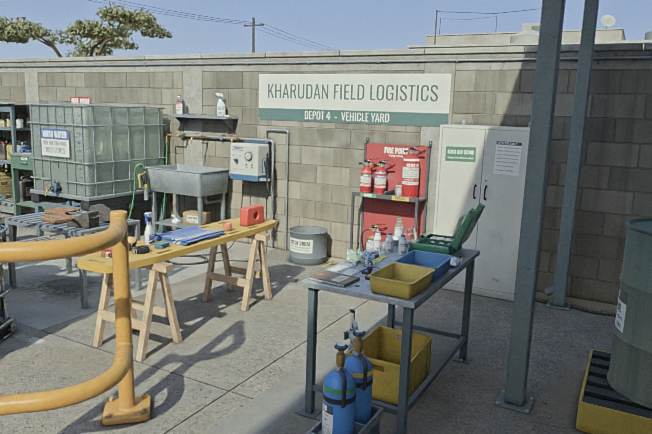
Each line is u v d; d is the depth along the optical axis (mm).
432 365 3684
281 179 6472
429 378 3129
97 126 6151
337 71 5947
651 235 2833
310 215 6357
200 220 6379
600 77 4789
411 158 5441
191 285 5171
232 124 6677
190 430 2861
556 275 4851
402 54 5566
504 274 5008
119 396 2962
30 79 8324
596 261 5008
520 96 5114
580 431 2962
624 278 3027
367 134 5883
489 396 3301
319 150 6184
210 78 6751
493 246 5019
